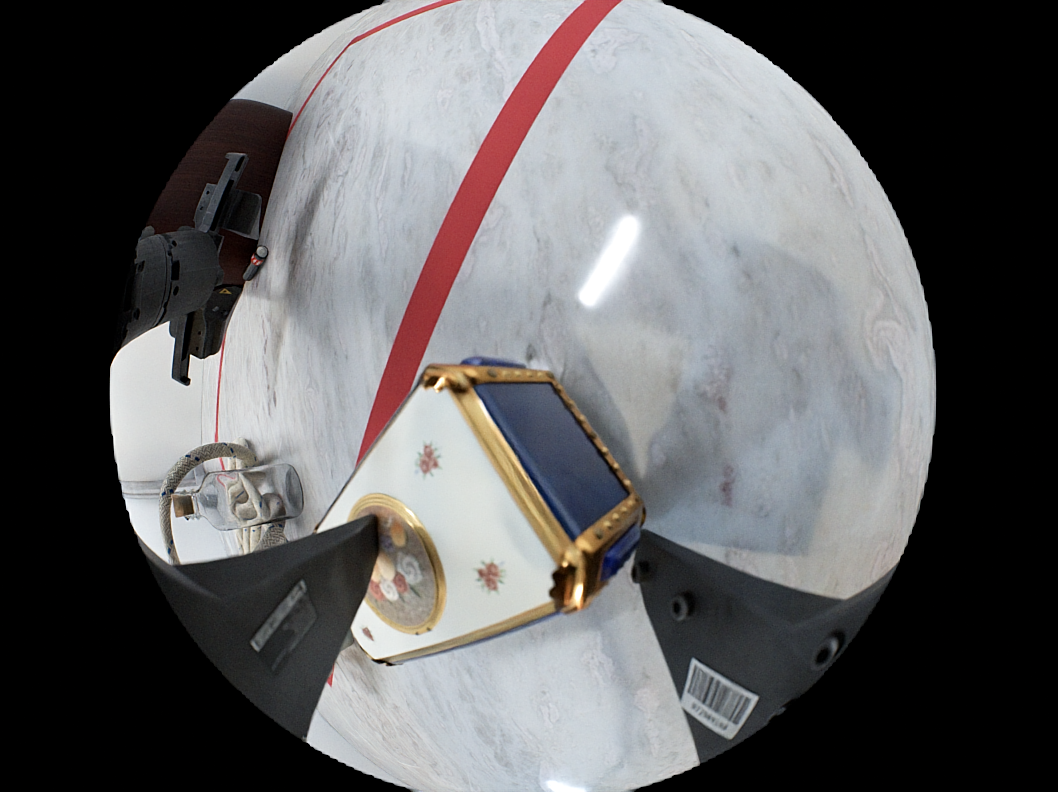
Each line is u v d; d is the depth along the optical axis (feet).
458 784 0.536
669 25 0.247
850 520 0.205
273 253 0.849
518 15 0.373
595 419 0.340
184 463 0.549
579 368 0.348
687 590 0.209
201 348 0.633
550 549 0.197
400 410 0.279
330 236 0.630
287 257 0.772
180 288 0.433
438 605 0.248
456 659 0.461
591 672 0.339
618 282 0.324
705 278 0.280
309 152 0.768
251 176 0.865
